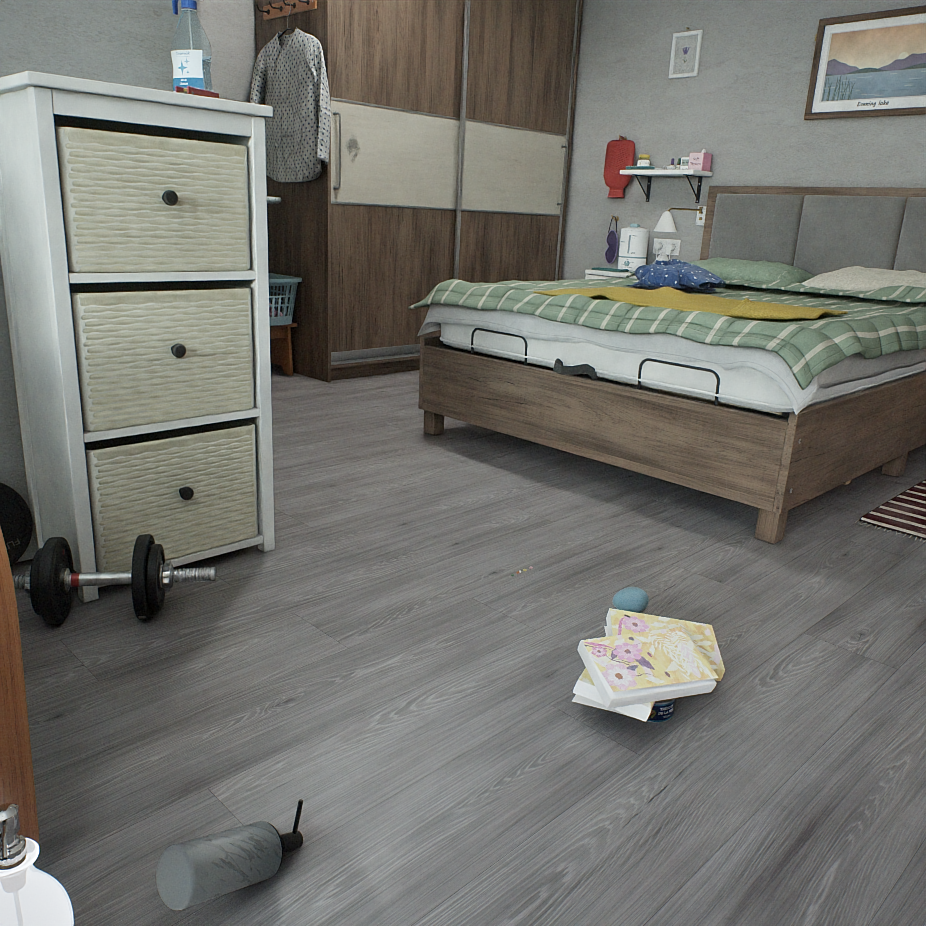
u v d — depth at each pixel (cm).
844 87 380.2
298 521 224.8
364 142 393.4
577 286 338.7
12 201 164.7
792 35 393.5
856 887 108.1
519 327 274.9
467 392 297.2
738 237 422.2
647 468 247.2
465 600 183.4
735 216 421.6
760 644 170.3
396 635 166.7
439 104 419.9
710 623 178.3
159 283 196.0
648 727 140.3
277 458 280.3
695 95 433.5
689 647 142.3
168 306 171.6
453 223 446.5
